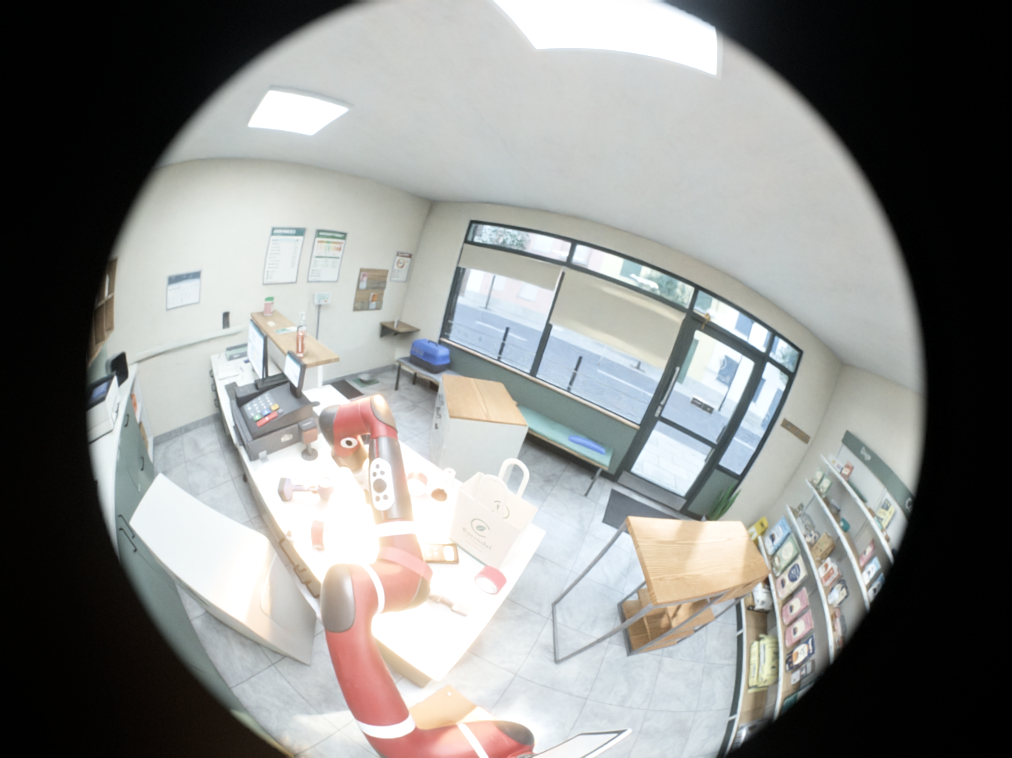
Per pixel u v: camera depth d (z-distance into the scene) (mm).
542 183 1854
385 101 728
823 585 517
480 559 850
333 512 775
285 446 974
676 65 204
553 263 2874
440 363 3419
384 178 2274
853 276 395
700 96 293
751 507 2292
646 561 919
